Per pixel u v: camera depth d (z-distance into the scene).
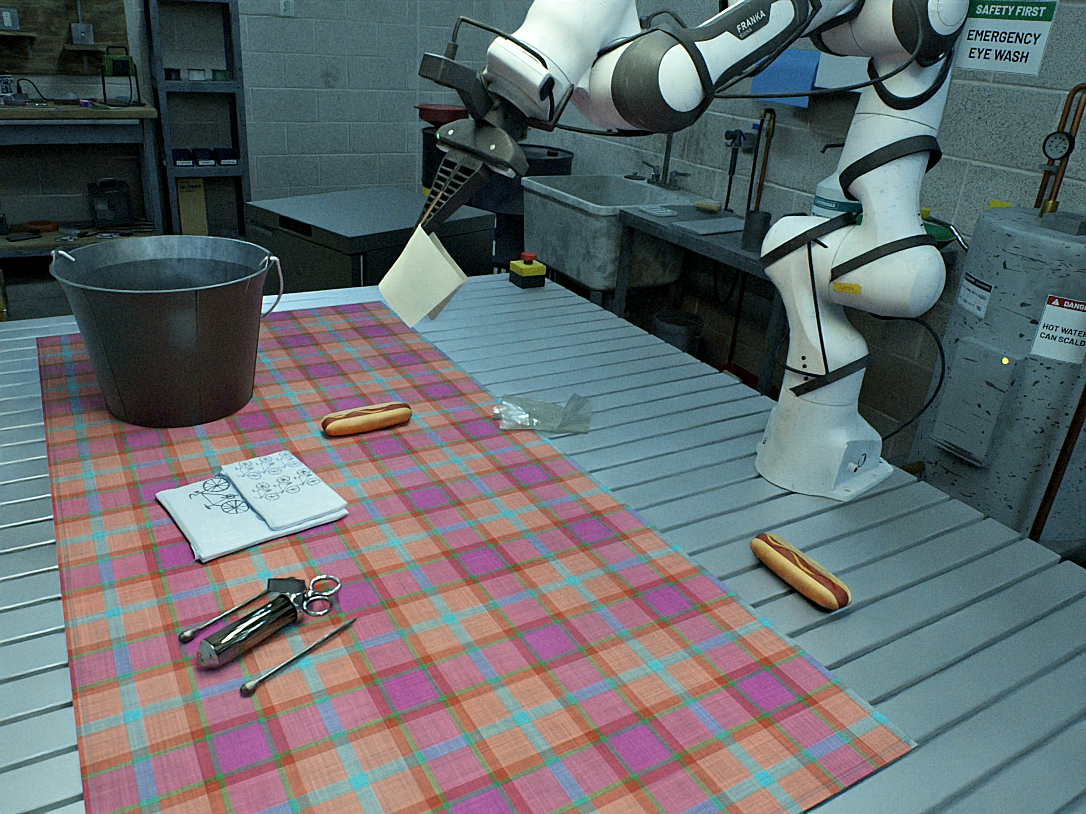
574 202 3.041
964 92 2.269
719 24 0.837
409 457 1.249
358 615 0.915
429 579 0.983
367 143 5.507
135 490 1.114
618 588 0.991
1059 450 1.757
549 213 3.227
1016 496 1.824
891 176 1.071
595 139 3.830
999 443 1.809
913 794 0.743
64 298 4.217
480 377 1.549
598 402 1.482
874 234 1.077
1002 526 1.182
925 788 0.750
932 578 1.074
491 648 0.882
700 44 0.825
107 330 1.187
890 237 1.069
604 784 0.731
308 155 5.350
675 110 0.827
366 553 1.021
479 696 0.818
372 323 1.773
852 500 1.227
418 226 0.880
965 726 0.823
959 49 2.260
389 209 2.943
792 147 2.829
